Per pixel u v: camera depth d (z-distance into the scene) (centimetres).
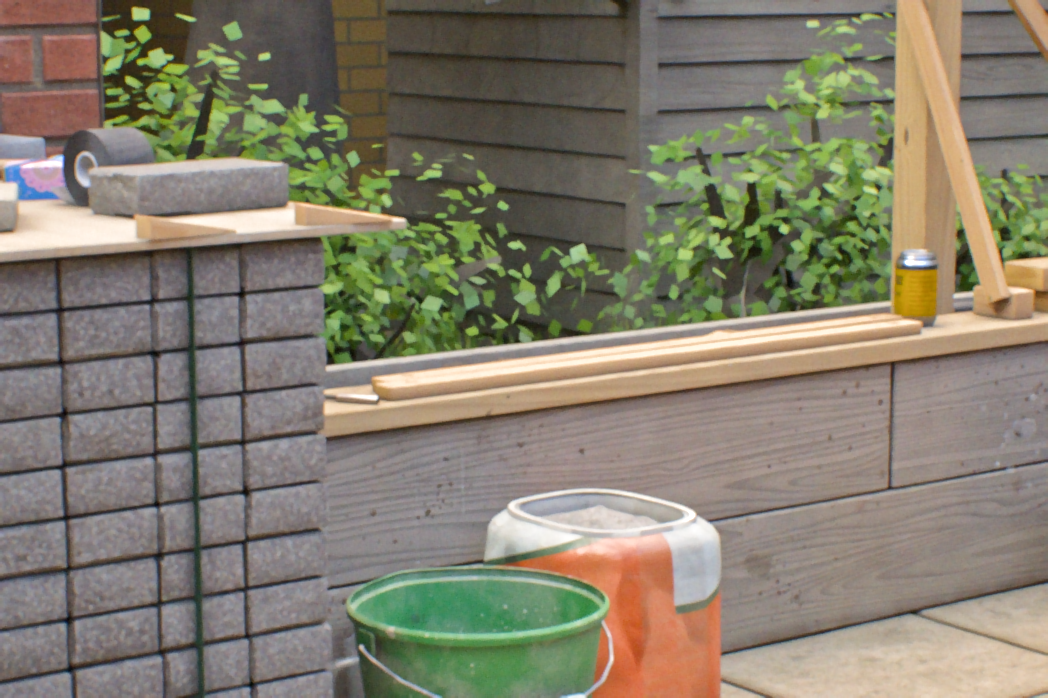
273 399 244.5
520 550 293.8
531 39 613.3
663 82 582.5
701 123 591.3
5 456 227.7
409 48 660.0
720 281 516.5
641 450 328.6
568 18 600.3
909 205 388.3
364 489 302.7
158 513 238.6
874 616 359.2
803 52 607.2
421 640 259.9
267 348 243.2
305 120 434.7
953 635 352.7
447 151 650.6
